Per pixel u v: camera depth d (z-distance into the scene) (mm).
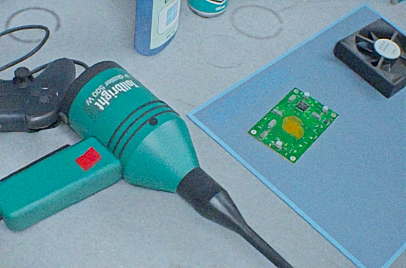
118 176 614
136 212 629
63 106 646
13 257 588
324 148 690
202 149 685
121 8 833
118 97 619
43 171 593
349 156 684
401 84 742
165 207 634
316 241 614
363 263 596
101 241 605
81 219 620
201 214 587
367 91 752
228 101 730
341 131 708
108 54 774
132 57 773
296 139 695
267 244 562
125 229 615
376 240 613
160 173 596
